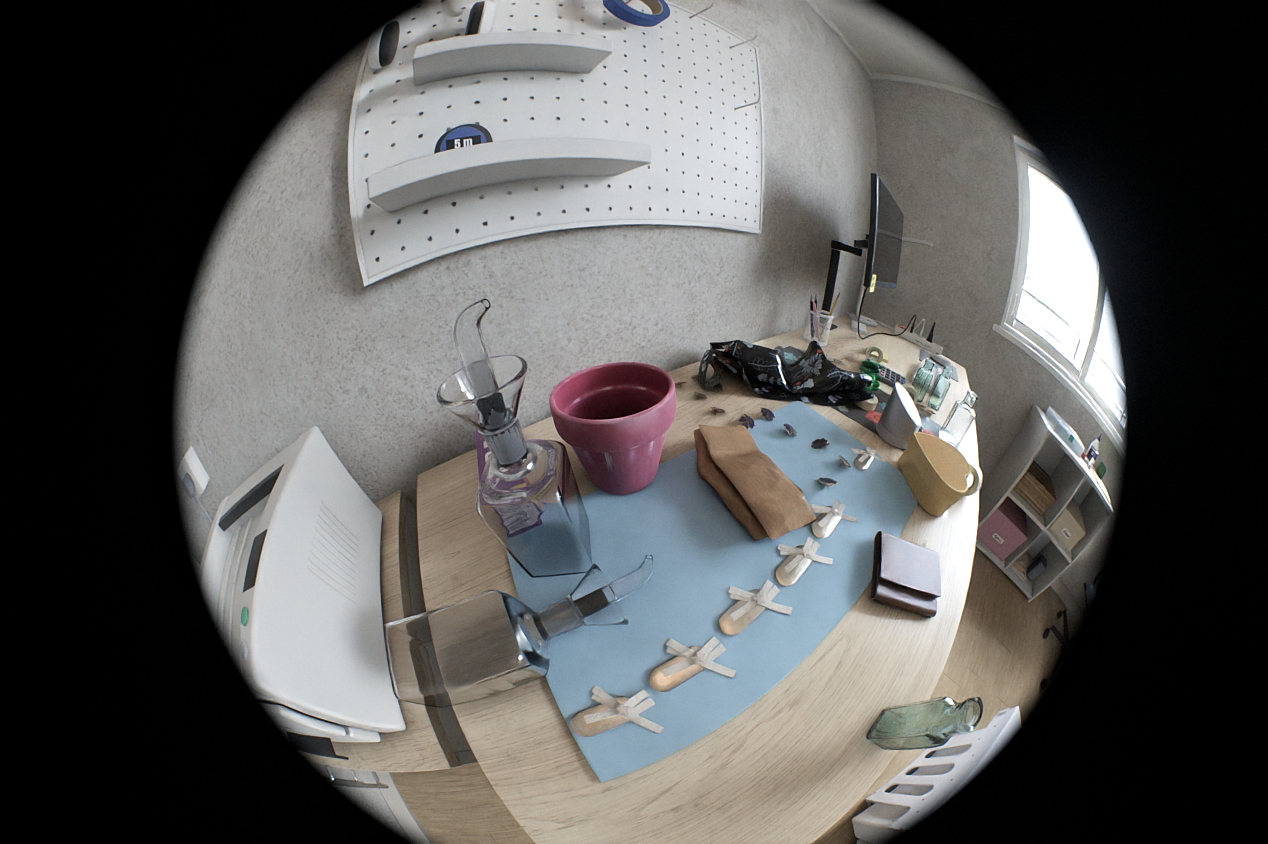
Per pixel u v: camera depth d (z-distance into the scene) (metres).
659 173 0.351
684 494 0.336
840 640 0.178
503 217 0.275
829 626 0.190
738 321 0.698
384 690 0.111
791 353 0.680
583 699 0.158
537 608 0.223
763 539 0.279
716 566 0.259
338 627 0.109
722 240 0.529
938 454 0.275
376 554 0.250
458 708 0.129
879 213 0.429
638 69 0.205
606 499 0.333
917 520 0.263
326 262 0.156
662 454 0.398
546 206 0.298
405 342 0.293
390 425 0.326
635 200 0.361
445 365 0.349
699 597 0.234
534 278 0.369
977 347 0.728
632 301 0.492
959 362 0.851
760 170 0.441
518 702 0.149
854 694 0.130
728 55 0.217
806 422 0.440
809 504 0.310
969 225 0.491
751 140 0.382
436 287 0.287
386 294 0.243
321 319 0.186
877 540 0.250
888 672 0.134
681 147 0.336
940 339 0.915
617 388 0.369
